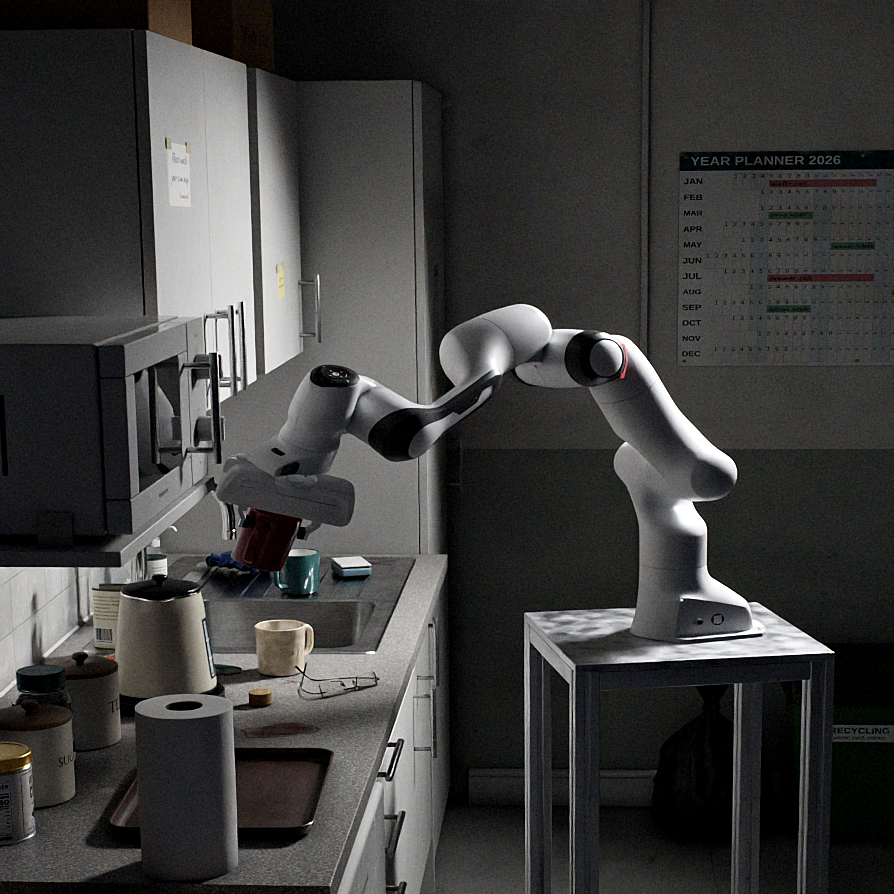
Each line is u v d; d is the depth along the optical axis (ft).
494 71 15.081
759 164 15.083
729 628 10.748
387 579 12.878
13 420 7.145
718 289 15.292
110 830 7.936
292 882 7.329
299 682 10.258
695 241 15.230
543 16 14.976
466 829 15.597
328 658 10.769
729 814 15.094
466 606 15.937
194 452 8.184
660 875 14.529
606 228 15.263
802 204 15.122
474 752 16.179
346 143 13.270
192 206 9.608
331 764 8.809
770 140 15.049
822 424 15.456
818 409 15.435
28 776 7.808
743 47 14.926
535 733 11.413
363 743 9.134
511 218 15.295
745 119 15.030
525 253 15.341
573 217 15.262
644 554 10.725
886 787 15.066
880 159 15.017
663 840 15.297
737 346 15.370
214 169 10.186
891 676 14.938
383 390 9.309
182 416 8.103
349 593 12.518
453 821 15.794
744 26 14.895
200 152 9.809
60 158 8.714
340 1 15.052
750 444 15.524
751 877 11.822
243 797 8.303
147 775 7.321
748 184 15.118
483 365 9.554
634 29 14.952
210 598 12.320
